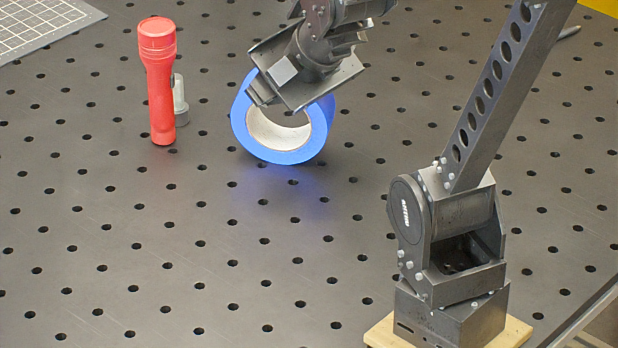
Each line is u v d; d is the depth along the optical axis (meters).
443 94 1.859
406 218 1.401
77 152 1.749
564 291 1.559
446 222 1.380
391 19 2.010
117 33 1.973
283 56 1.630
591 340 2.318
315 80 1.625
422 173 1.369
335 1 1.463
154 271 1.572
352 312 1.522
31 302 1.529
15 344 1.477
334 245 1.611
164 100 1.720
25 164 1.728
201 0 2.048
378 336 1.475
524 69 1.197
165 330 1.497
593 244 1.616
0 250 1.598
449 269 1.445
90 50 1.938
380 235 1.626
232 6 2.035
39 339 1.483
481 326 1.437
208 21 2.001
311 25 1.521
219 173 1.718
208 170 1.722
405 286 1.439
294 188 1.695
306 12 1.525
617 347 2.626
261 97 1.614
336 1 1.461
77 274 1.567
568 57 1.935
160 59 1.676
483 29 1.991
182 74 1.891
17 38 1.957
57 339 1.495
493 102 1.235
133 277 1.564
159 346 1.477
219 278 1.564
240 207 1.665
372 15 1.496
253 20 2.004
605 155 1.754
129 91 1.858
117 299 1.535
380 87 1.871
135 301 1.533
